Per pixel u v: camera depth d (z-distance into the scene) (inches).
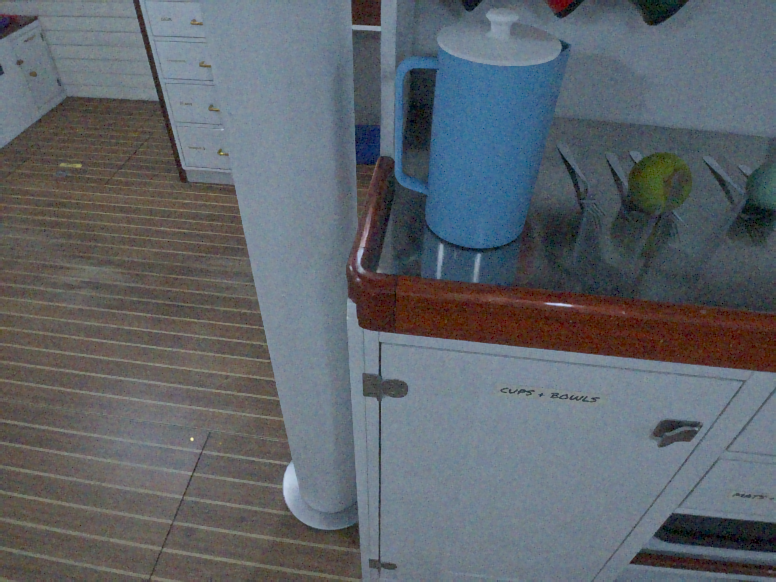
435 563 39.99
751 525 37.39
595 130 34.14
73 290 73.75
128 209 87.80
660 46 31.54
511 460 28.97
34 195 90.58
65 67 114.54
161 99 83.14
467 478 30.85
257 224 29.09
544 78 20.29
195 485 53.66
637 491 29.58
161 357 65.50
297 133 25.06
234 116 25.08
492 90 20.07
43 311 70.73
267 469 55.12
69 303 71.90
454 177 23.09
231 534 50.19
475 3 28.36
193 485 53.65
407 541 37.88
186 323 69.65
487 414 26.43
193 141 87.71
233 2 21.22
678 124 34.56
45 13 106.86
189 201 89.62
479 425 27.14
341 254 31.32
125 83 115.49
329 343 35.36
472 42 20.45
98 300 72.42
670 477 28.24
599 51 32.24
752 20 29.82
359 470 31.81
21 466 54.51
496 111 20.58
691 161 31.60
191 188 92.47
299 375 37.22
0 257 78.63
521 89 20.08
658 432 25.58
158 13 74.25
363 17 71.44
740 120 33.78
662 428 25.33
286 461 55.83
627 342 21.63
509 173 22.53
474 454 29.03
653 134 33.97
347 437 43.81
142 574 47.30
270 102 23.91
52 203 88.88
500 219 24.08
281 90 23.55
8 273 76.08
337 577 47.61
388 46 24.84
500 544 36.32
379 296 21.69
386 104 26.77
